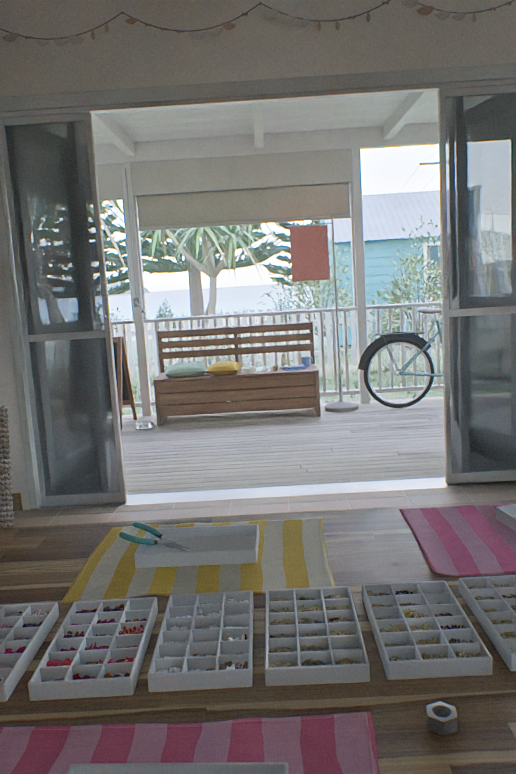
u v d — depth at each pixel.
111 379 3.807
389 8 3.487
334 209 6.325
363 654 0.822
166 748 0.703
